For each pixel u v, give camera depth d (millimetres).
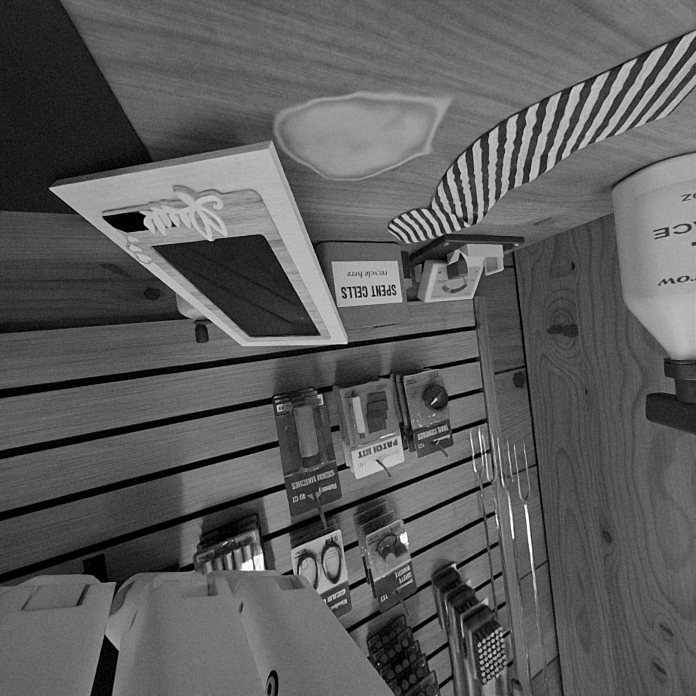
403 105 144
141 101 123
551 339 602
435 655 525
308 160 178
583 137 187
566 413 592
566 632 658
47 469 320
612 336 497
